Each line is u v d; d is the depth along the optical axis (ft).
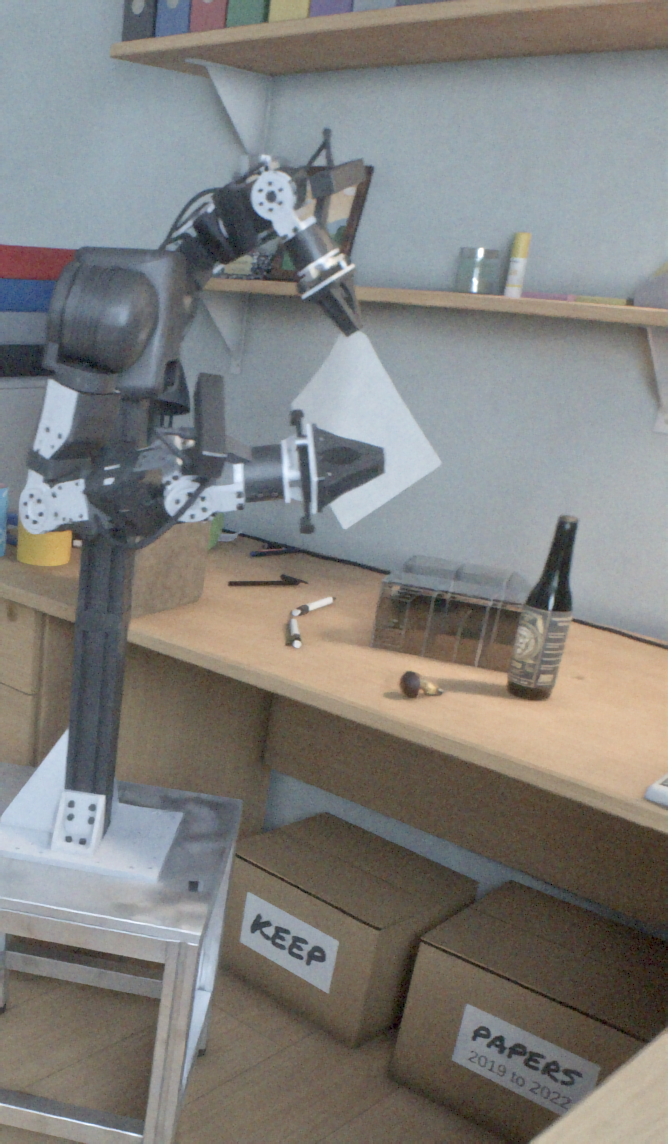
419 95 6.252
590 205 5.745
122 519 4.298
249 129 6.973
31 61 8.312
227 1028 6.963
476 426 6.539
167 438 3.760
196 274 5.104
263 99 6.953
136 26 6.420
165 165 7.675
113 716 5.254
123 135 7.869
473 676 5.233
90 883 5.192
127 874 5.240
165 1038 5.099
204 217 5.095
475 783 6.853
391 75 6.339
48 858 5.324
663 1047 2.685
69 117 8.186
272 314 7.364
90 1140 5.465
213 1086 6.458
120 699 5.356
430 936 6.180
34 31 8.213
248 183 4.840
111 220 8.151
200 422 3.754
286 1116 6.248
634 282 5.691
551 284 6.006
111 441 4.734
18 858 5.371
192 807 5.976
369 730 7.330
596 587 6.259
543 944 6.151
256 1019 7.060
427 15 5.169
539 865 6.668
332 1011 6.880
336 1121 6.225
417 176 6.394
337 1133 6.137
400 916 6.569
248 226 4.933
